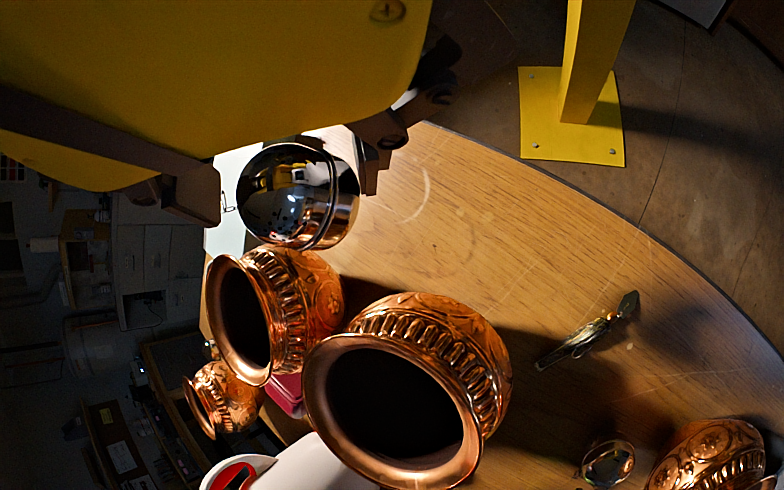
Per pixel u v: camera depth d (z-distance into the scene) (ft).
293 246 0.364
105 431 2.773
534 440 0.626
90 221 3.420
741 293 1.283
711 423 0.232
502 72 2.784
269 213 0.302
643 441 0.432
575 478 0.520
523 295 0.666
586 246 0.580
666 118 1.814
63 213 3.018
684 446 0.252
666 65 1.662
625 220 0.525
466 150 0.730
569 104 2.016
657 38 1.630
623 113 2.109
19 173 1.562
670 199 1.901
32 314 2.341
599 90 1.604
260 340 0.841
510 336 0.682
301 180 0.309
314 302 0.640
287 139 1.044
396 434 0.592
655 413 0.431
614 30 0.894
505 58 0.186
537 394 0.635
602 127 2.238
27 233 2.096
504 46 0.171
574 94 1.810
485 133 2.961
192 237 5.134
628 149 2.134
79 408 2.613
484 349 0.435
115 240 3.435
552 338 0.623
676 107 1.710
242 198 0.304
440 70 0.204
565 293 0.609
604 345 0.547
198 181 0.314
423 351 0.417
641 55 1.830
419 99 0.227
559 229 0.616
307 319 0.618
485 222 0.713
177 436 3.238
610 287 0.546
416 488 0.367
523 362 0.661
